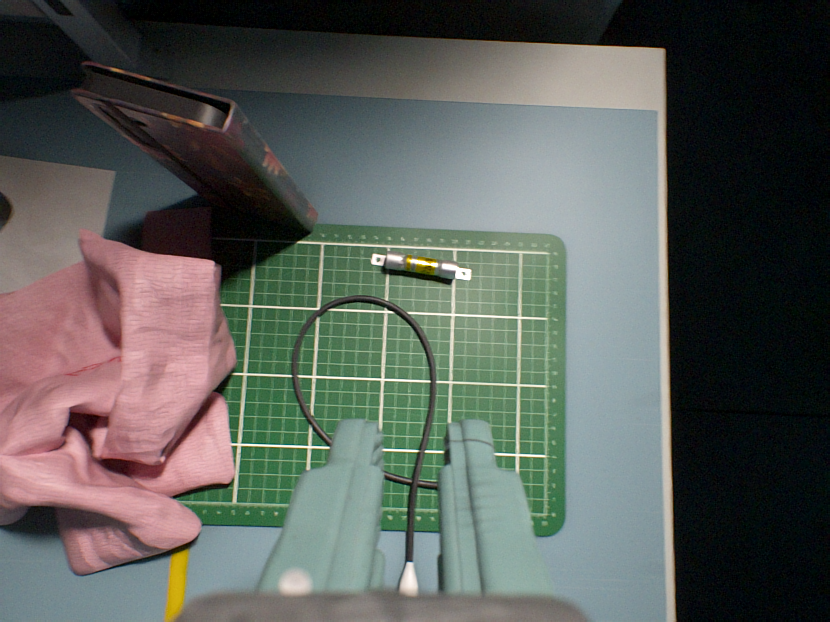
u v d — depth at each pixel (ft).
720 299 3.886
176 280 0.961
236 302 1.233
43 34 1.323
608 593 1.183
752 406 3.797
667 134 4.031
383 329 1.233
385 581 1.176
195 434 1.150
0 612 1.153
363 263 1.251
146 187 1.272
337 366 1.220
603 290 1.266
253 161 0.861
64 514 1.128
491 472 0.344
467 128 1.308
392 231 1.262
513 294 1.250
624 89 1.339
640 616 1.179
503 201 1.287
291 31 1.339
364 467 0.355
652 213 1.291
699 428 3.771
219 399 1.178
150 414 0.971
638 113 1.322
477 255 1.259
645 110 1.324
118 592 1.162
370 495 0.329
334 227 1.260
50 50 1.318
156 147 0.944
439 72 1.334
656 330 1.257
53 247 1.249
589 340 1.251
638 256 1.278
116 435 0.969
